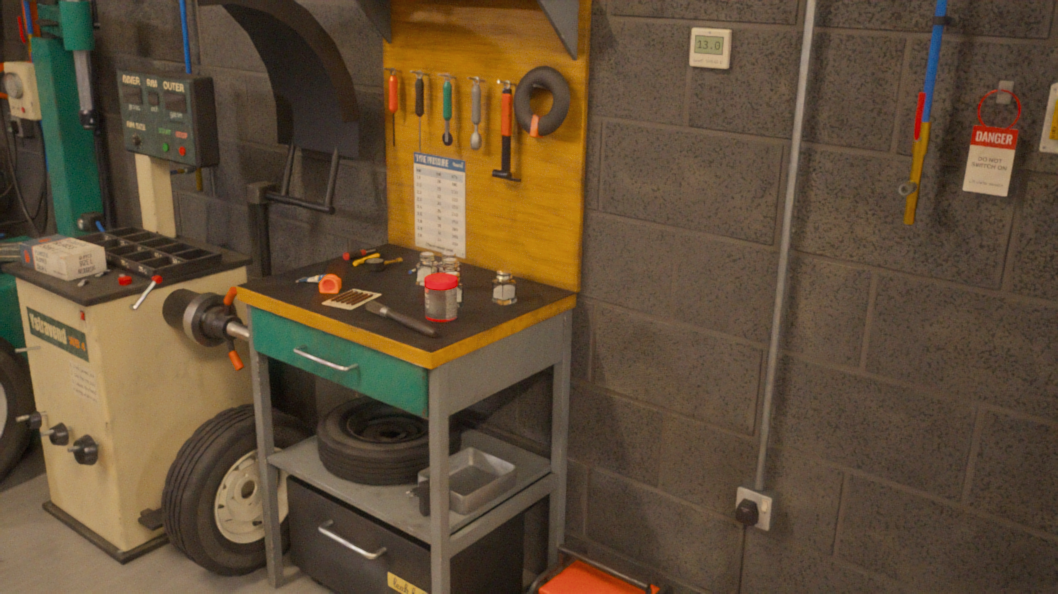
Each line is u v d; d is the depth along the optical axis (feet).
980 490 6.334
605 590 7.470
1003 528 6.298
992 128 5.682
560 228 7.899
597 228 7.758
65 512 9.947
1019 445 6.109
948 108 5.881
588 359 8.145
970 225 5.967
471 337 6.987
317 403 10.752
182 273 9.036
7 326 10.776
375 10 8.357
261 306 7.805
